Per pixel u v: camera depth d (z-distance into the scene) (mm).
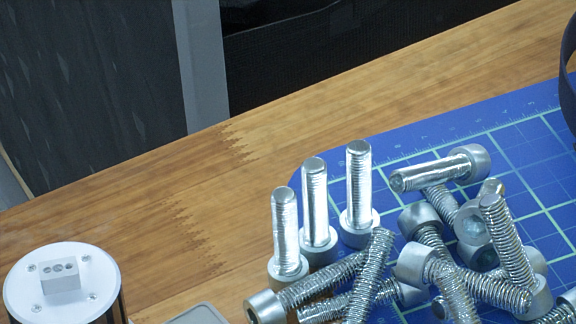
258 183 653
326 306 587
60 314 549
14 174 1591
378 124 676
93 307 551
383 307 598
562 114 670
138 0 971
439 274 556
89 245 572
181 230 636
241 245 629
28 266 566
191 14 814
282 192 579
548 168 647
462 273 568
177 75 956
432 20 949
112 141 1176
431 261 574
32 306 552
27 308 552
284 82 917
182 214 643
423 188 615
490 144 659
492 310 595
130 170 662
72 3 1125
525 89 682
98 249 570
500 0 971
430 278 572
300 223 631
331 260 612
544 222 626
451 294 554
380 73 699
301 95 691
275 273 604
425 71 699
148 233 636
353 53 930
